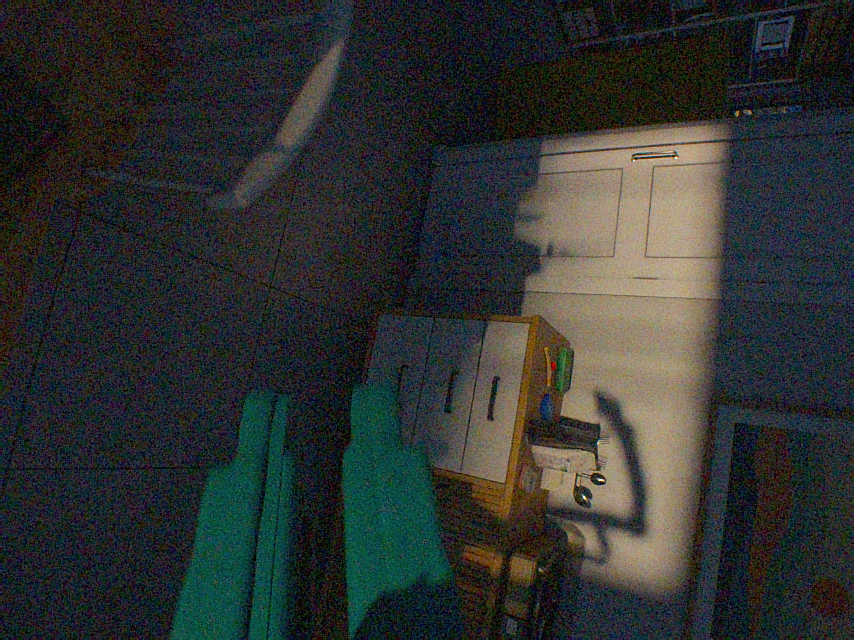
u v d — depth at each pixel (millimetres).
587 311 1880
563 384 1710
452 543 1506
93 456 1125
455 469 1523
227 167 1387
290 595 73
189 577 73
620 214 1901
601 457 1742
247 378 1522
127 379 1187
